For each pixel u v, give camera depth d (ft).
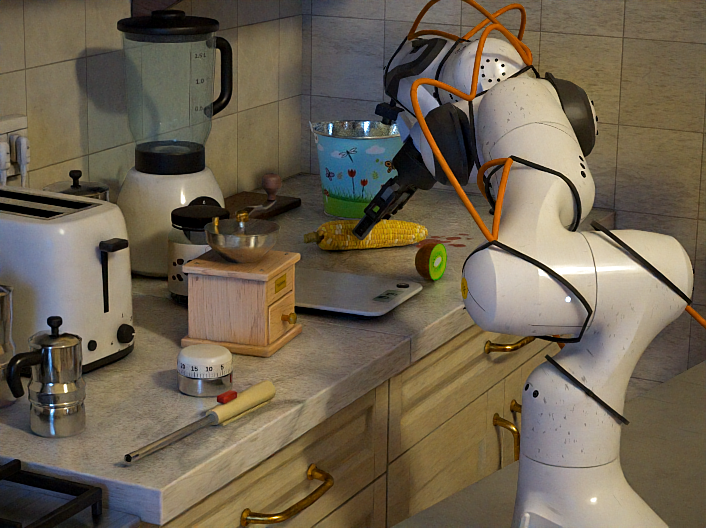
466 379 8.250
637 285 5.918
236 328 7.034
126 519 5.634
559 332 5.978
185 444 6.022
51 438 6.057
